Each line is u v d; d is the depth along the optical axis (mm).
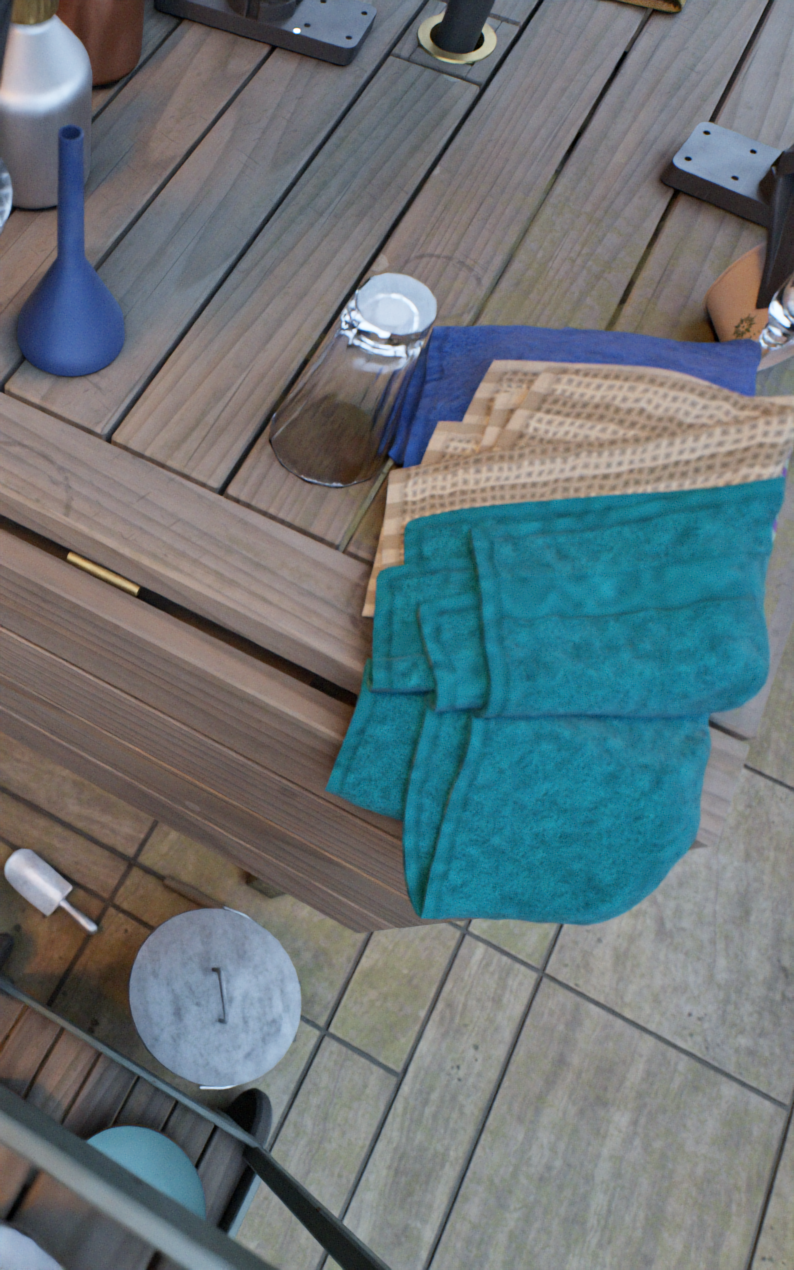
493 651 324
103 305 406
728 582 301
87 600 417
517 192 472
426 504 364
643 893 340
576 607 321
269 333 436
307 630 372
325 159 484
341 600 378
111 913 1063
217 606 387
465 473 351
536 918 367
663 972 1030
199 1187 712
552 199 470
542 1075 989
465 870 377
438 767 361
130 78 519
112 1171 239
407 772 375
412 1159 958
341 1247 481
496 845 367
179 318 440
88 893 1077
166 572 386
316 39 505
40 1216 238
